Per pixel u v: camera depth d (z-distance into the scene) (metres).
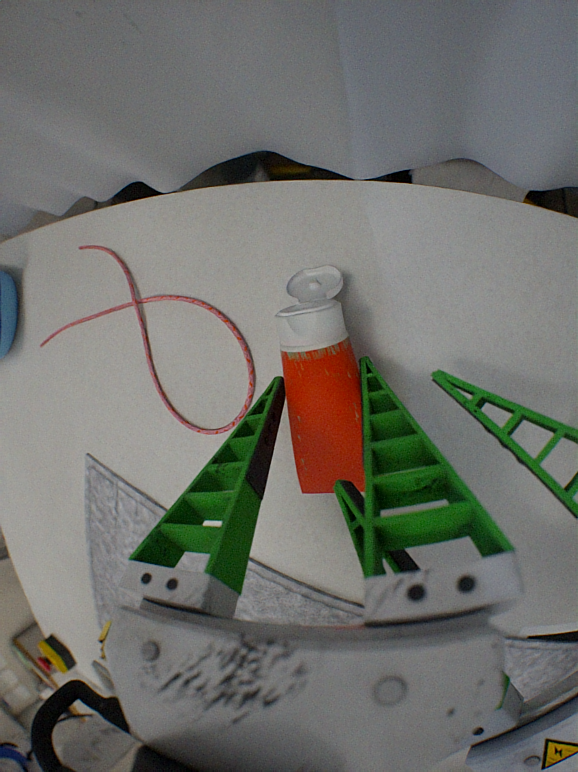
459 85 0.093
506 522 0.158
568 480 0.145
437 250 0.167
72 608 0.318
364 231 0.179
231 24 0.070
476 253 0.160
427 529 0.079
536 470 0.076
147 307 0.226
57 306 0.266
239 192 0.201
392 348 0.177
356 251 0.181
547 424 0.079
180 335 0.218
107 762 0.142
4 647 0.636
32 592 0.376
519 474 0.156
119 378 0.238
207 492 0.114
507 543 0.058
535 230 0.147
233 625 0.067
